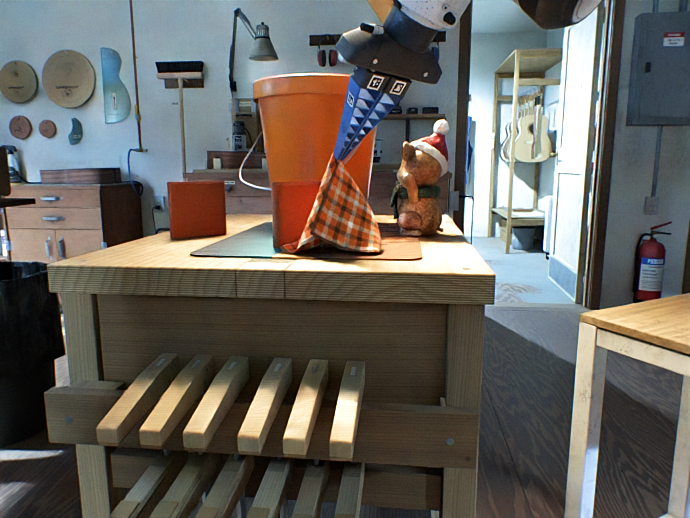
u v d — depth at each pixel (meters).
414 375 0.656
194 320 0.678
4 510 1.441
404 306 0.642
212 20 3.397
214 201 0.931
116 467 0.729
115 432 0.527
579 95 3.618
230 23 3.387
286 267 0.646
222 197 0.941
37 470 1.630
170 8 3.415
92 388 0.647
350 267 0.645
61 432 0.642
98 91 3.565
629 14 3.111
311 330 0.662
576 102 3.686
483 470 1.625
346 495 0.581
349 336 0.657
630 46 3.139
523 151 5.693
